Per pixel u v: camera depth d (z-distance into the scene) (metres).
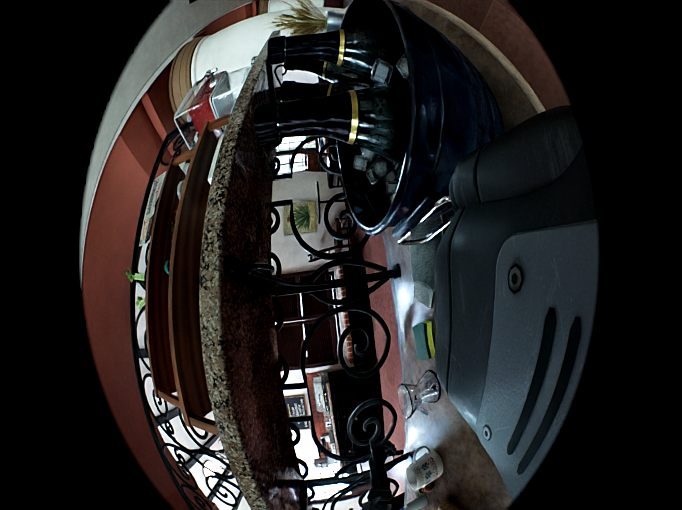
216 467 1.186
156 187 0.562
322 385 2.312
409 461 0.415
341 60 0.151
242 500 1.189
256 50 0.738
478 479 0.100
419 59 0.077
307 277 3.123
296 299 2.997
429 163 0.116
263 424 0.254
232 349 0.217
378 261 2.279
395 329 1.856
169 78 0.432
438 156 0.112
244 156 0.322
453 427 0.254
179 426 0.900
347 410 2.173
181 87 0.577
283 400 0.450
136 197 0.579
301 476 0.371
